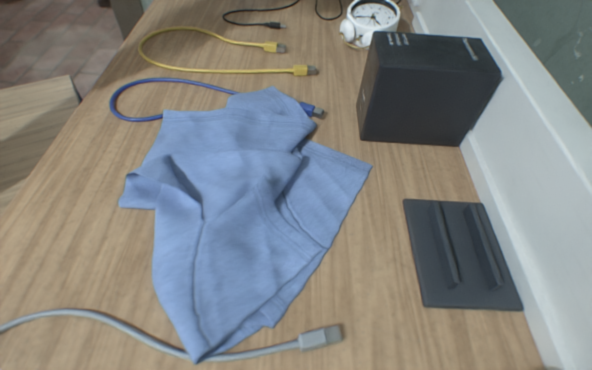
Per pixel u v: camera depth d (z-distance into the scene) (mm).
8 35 1913
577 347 255
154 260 295
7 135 517
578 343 255
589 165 269
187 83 486
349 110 471
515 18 513
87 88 1659
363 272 318
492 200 359
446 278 306
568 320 265
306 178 384
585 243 254
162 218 317
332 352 272
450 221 352
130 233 328
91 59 1818
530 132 321
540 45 456
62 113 556
